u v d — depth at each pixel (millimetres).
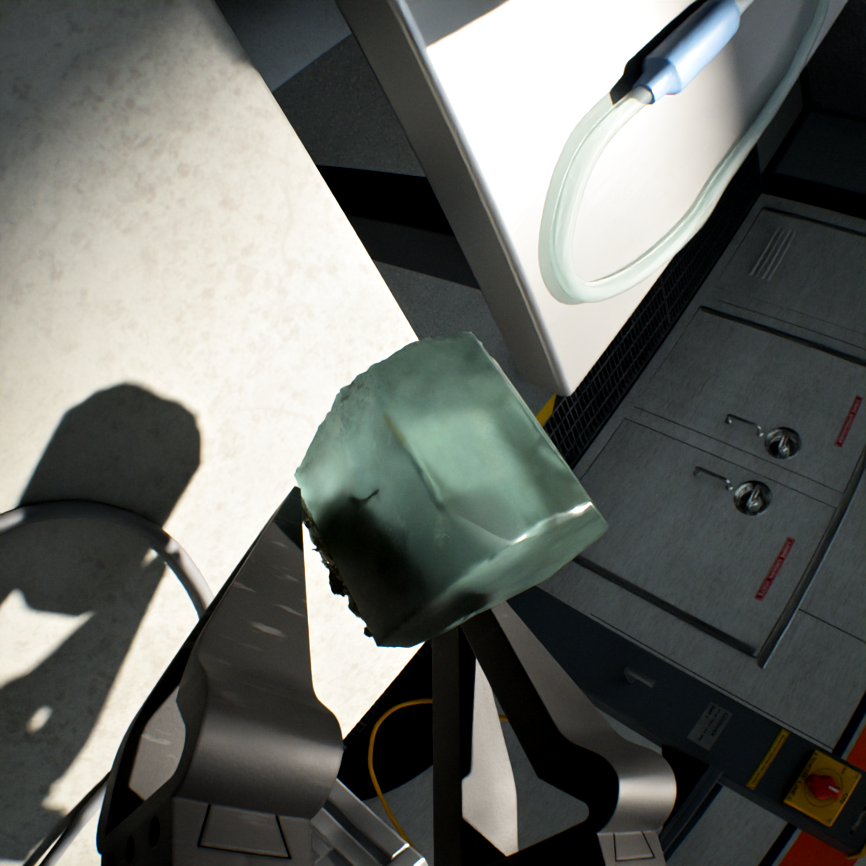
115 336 164
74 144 138
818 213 2331
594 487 2062
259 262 185
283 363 204
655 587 1797
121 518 177
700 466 1953
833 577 1586
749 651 1580
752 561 1718
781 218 2393
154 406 178
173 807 72
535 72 230
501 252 259
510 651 141
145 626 199
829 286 2120
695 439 2012
